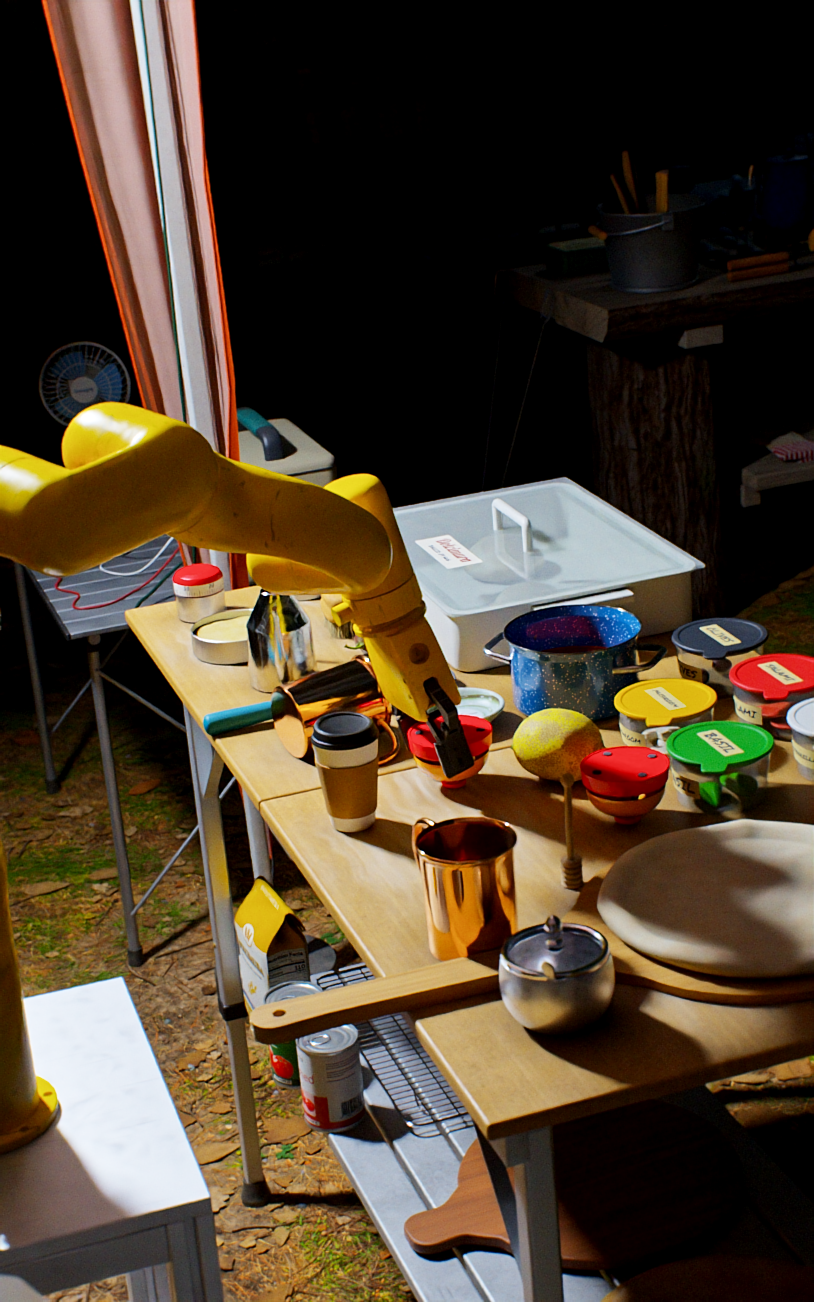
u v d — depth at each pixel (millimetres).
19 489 1744
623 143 11702
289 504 1952
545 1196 1777
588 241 4974
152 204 3154
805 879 1959
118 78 3074
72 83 3080
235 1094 3015
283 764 2324
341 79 8216
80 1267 1807
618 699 2264
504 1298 2333
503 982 1773
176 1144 1897
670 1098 2658
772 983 1807
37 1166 1884
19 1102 1922
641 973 1835
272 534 1947
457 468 6262
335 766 2120
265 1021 1801
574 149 9876
